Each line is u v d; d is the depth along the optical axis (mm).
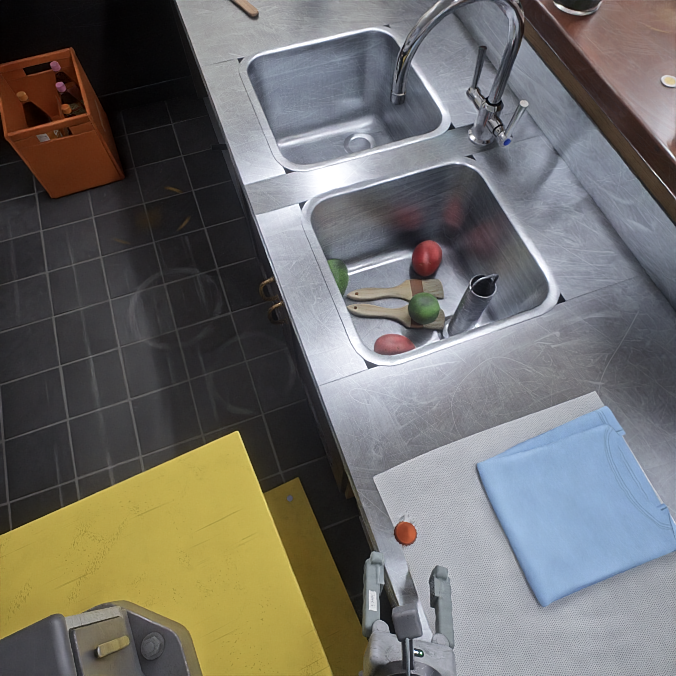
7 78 1907
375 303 1076
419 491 677
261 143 949
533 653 599
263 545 627
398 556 643
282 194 896
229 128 964
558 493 673
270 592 605
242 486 657
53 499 1519
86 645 429
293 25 1101
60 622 407
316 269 829
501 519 655
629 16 811
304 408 1653
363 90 1229
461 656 596
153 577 610
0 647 395
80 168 1929
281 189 901
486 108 889
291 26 1099
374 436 710
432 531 656
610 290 820
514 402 735
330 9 1127
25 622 587
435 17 689
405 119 1157
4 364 1704
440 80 1031
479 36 1067
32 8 1777
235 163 936
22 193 2024
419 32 702
